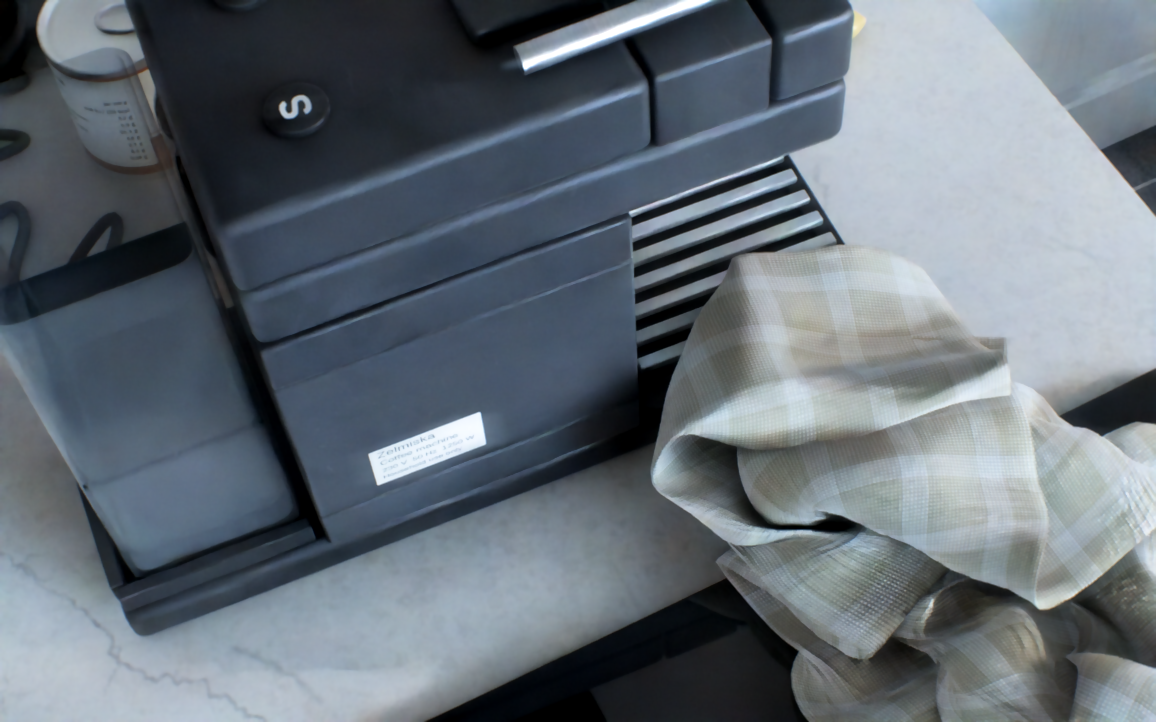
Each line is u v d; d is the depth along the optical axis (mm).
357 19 614
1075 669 710
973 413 725
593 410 751
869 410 720
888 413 718
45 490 807
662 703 738
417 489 746
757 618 755
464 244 625
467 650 759
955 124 889
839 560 722
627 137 613
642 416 781
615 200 639
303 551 756
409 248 615
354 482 722
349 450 702
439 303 647
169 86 604
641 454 803
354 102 596
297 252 593
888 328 770
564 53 592
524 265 649
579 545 782
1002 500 699
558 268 659
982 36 917
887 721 698
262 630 768
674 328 777
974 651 692
